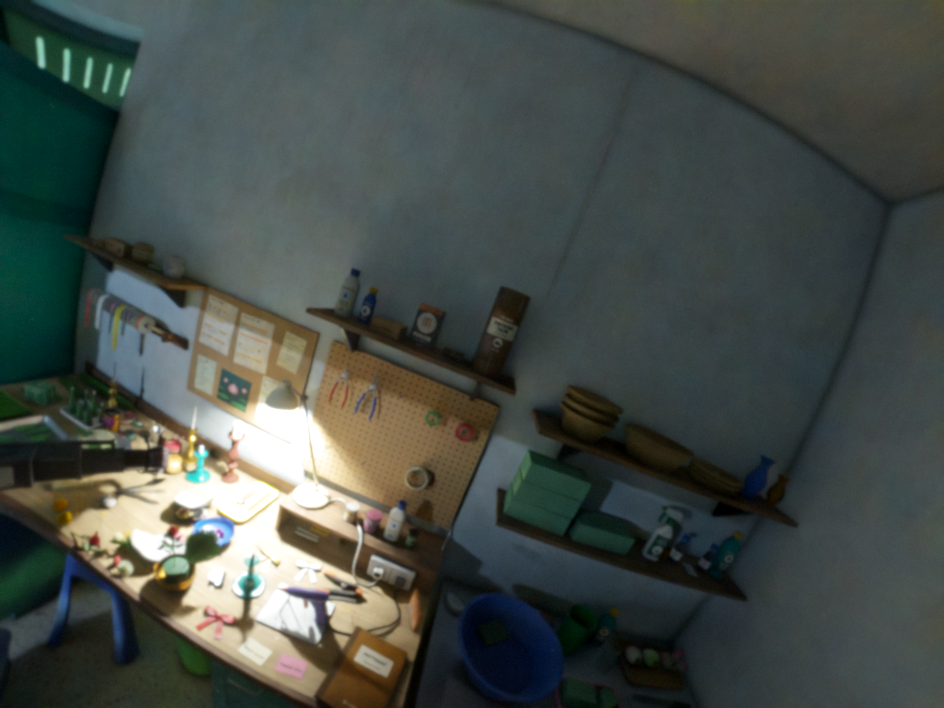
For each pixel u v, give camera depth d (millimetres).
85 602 1007
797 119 877
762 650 891
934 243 769
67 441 633
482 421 1182
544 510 1060
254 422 1275
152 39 1051
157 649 1015
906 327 812
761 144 969
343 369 1193
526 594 1313
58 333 1213
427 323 1031
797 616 839
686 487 958
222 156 1123
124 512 847
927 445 665
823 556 854
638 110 994
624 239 1068
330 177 1109
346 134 1080
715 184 1011
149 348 1282
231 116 1094
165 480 1056
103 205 1196
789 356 1077
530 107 1022
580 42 968
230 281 1199
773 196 995
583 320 1121
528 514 1069
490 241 1104
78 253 1210
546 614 1263
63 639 888
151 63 1070
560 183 1056
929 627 552
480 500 1257
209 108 1093
